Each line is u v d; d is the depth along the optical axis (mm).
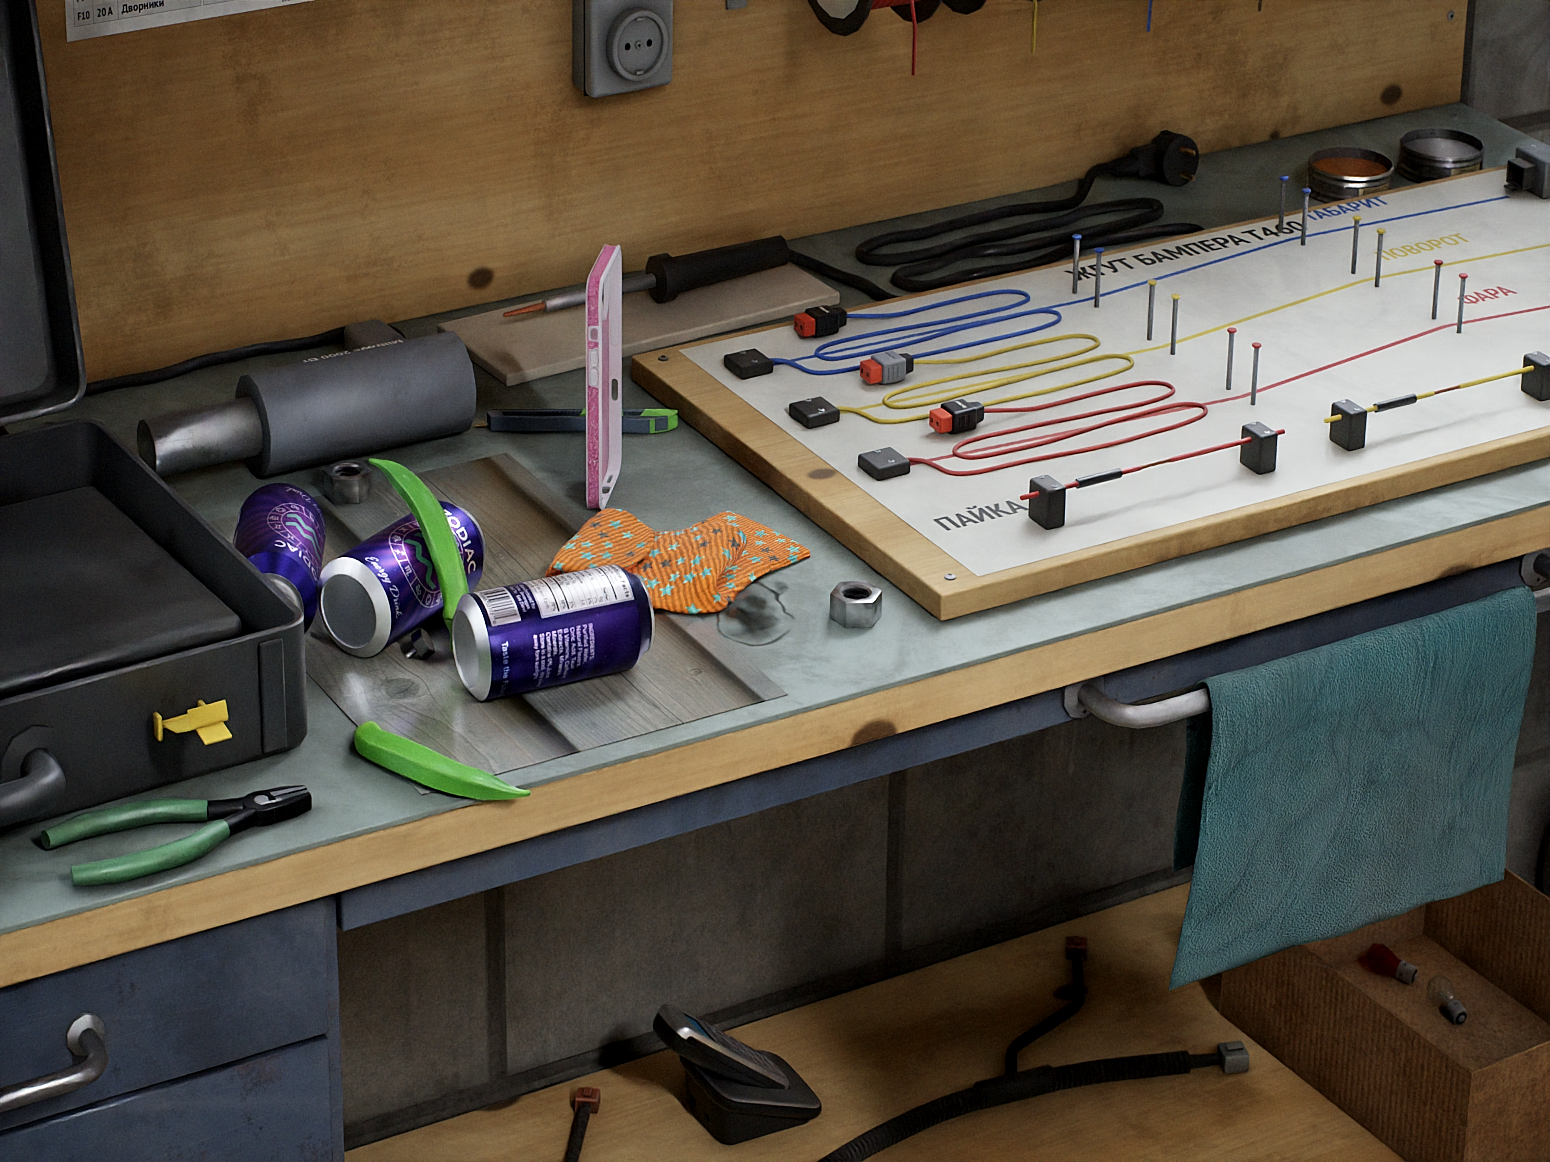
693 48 2949
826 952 3357
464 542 2448
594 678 2388
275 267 2820
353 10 2784
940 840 3385
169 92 2728
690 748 2329
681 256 2909
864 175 3073
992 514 2566
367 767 2284
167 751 2247
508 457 2677
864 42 3031
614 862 3201
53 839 2181
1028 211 3113
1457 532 2617
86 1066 2143
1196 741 2543
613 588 2365
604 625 2355
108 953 2158
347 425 2635
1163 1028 3320
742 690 2378
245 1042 2244
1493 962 3374
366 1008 3117
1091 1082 3233
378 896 2276
